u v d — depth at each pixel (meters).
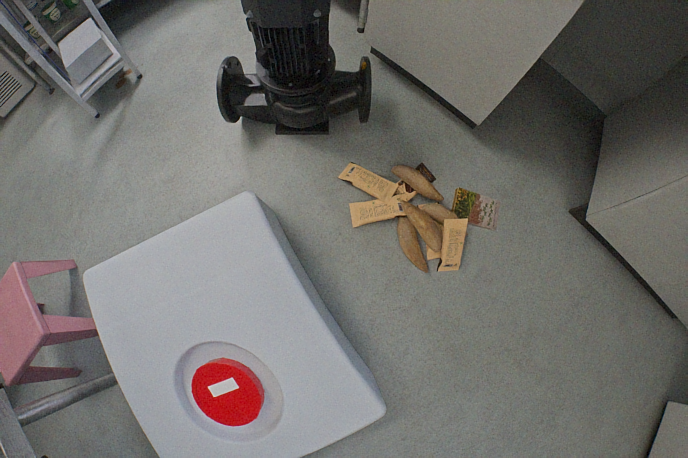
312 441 0.294
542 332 0.625
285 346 0.398
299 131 0.846
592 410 0.444
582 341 0.603
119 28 0.995
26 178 0.526
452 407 0.493
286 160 0.811
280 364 0.377
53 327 0.246
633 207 0.555
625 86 0.842
